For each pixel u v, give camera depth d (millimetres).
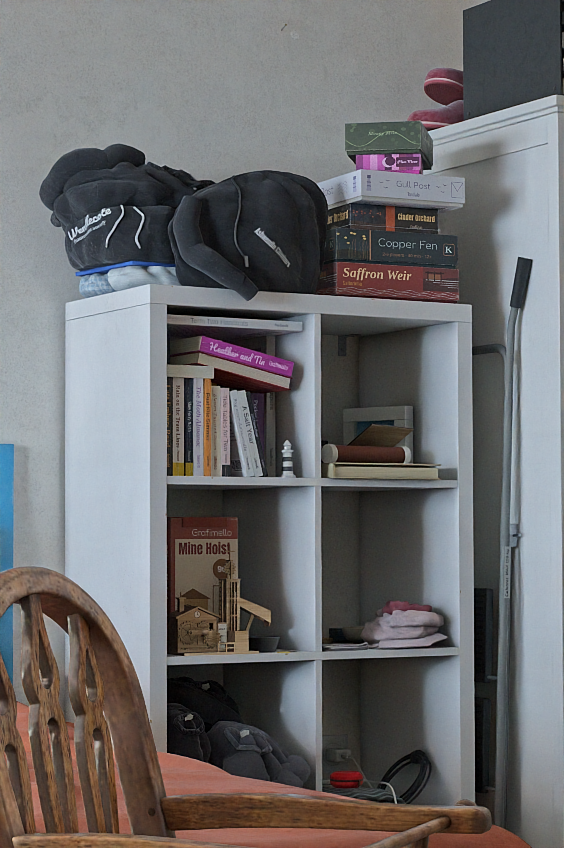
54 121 4600
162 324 4252
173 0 4759
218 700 4501
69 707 4512
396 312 4533
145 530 4233
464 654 4582
